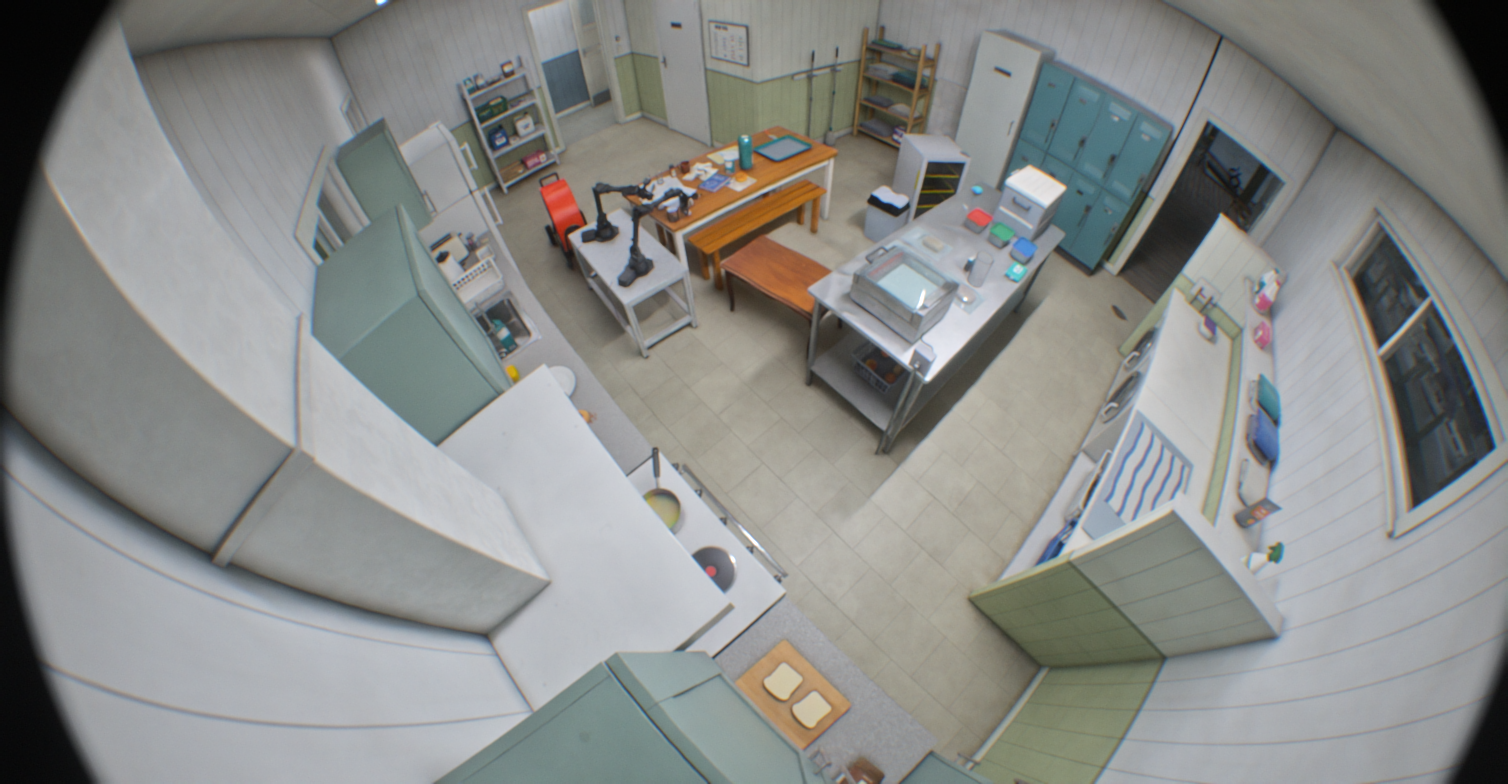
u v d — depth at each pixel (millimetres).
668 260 2867
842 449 2809
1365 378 646
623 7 4005
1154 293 3732
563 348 2087
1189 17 1521
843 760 1199
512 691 644
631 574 802
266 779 100
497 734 497
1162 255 4147
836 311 2213
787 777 545
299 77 908
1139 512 1611
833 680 1352
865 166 4611
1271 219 1984
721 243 3163
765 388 3043
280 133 671
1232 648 824
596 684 383
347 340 635
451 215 2401
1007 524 2527
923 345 1943
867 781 1077
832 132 4722
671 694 442
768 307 3426
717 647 1412
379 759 253
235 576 209
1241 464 1190
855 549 2480
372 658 368
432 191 2177
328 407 347
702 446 2820
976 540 2484
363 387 471
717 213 3053
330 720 228
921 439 2842
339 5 877
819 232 3923
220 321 180
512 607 730
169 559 120
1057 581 1533
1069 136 2983
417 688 413
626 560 816
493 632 722
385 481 404
